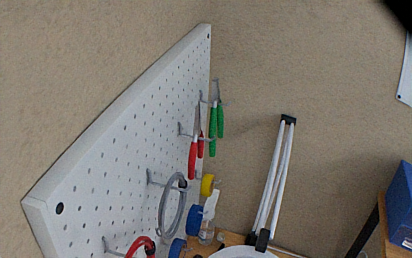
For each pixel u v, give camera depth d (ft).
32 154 0.861
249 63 2.077
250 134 2.526
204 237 3.221
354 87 1.754
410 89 1.432
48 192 0.878
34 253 1.016
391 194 1.883
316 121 2.131
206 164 2.978
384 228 1.862
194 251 3.295
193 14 1.636
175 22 1.439
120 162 1.209
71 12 0.772
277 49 1.884
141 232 1.697
